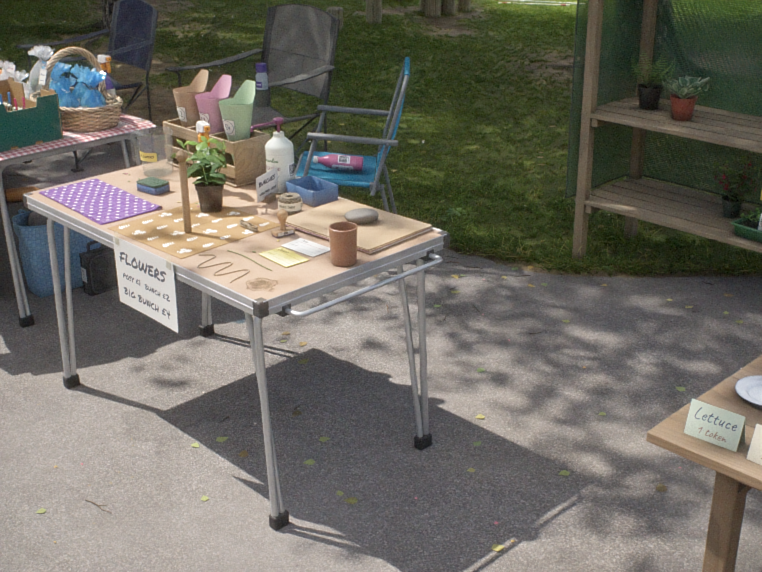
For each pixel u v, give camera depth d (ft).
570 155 14.540
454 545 9.050
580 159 14.475
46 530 9.270
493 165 19.653
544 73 27.439
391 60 29.186
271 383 11.792
